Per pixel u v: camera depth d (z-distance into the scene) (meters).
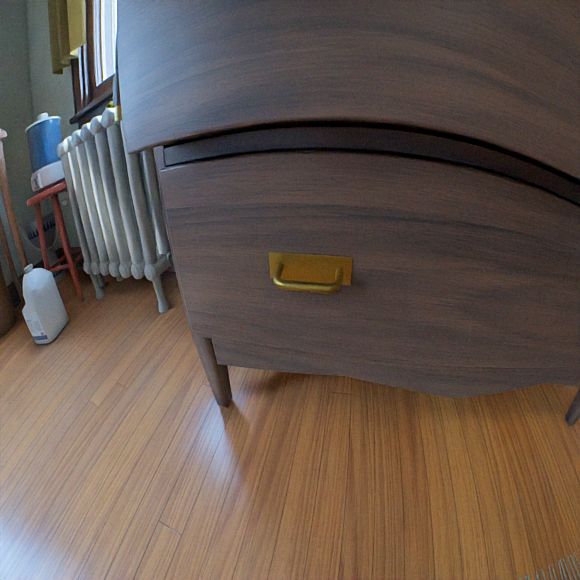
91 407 0.447
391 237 0.231
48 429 0.370
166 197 0.272
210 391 0.512
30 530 0.189
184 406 0.478
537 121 0.105
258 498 0.338
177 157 0.264
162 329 0.689
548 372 0.251
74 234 1.074
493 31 0.092
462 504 0.278
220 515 0.313
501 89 0.109
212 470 0.372
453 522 0.262
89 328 0.694
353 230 0.238
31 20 0.500
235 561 0.260
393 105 0.142
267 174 0.234
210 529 0.294
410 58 0.124
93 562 0.205
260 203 0.249
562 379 0.246
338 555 0.264
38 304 0.559
